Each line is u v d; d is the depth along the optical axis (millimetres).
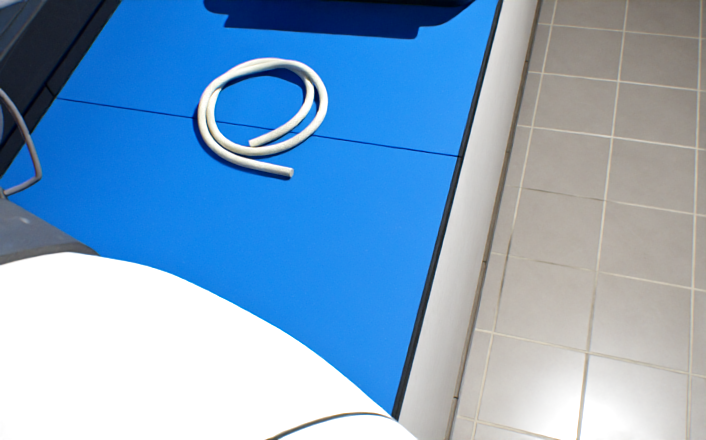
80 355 107
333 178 661
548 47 2018
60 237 145
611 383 1452
